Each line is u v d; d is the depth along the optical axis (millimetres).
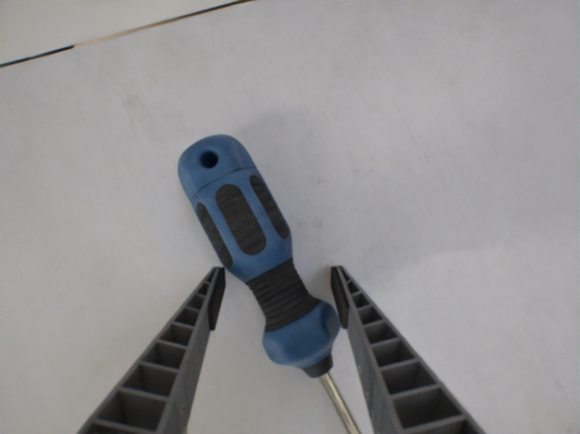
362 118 175
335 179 172
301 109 174
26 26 155
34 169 170
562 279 170
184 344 121
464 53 178
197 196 145
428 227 171
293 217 170
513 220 172
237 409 163
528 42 179
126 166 171
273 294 142
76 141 171
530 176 174
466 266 170
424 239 170
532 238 171
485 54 178
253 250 139
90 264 167
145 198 170
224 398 163
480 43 179
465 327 167
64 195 169
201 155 144
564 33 180
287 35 177
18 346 163
